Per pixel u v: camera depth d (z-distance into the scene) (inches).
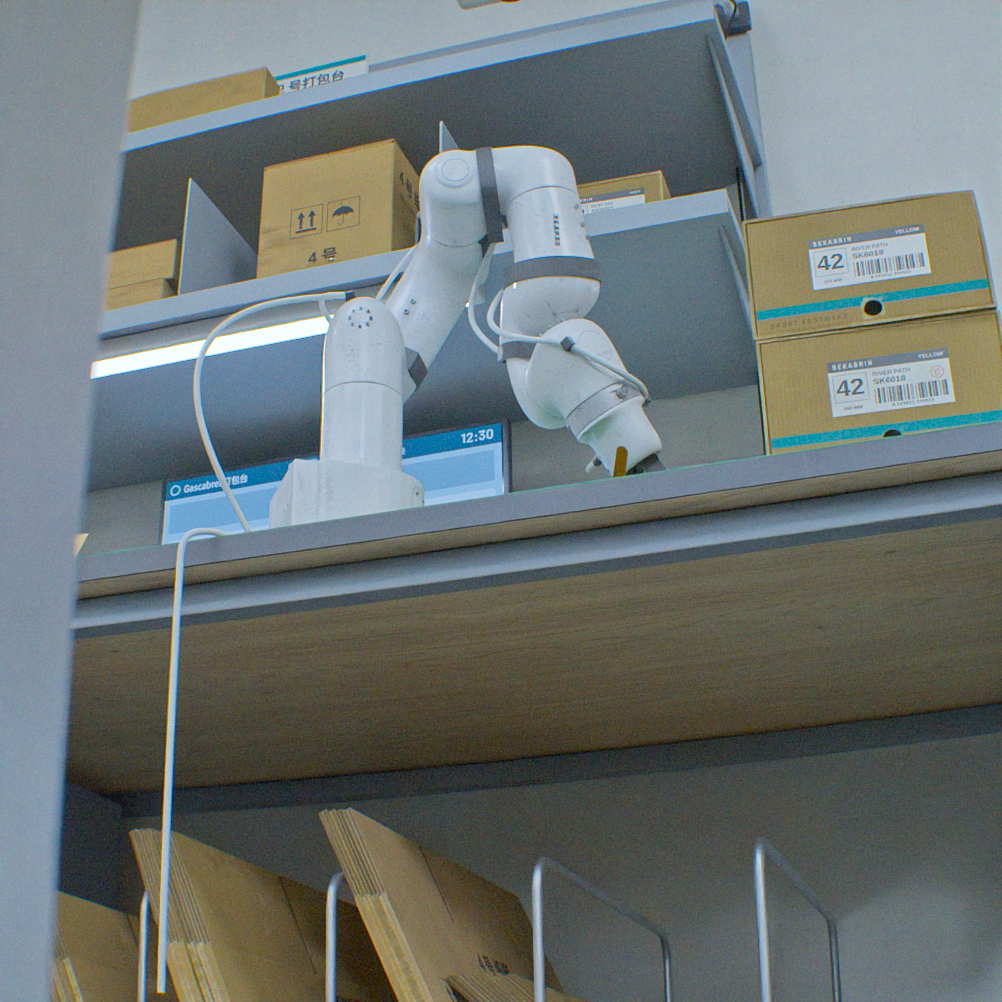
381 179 82.62
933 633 66.07
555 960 80.45
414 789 83.26
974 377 53.06
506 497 54.62
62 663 8.06
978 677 72.03
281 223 83.50
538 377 63.54
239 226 96.91
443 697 72.31
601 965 79.65
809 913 77.58
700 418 89.98
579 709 74.50
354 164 83.59
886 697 74.34
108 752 80.53
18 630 7.71
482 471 85.30
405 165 84.77
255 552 56.77
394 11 109.19
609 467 63.12
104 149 9.21
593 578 59.17
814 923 77.31
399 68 84.71
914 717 76.89
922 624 64.97
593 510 53.54
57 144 8.69
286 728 76.58
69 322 8.60
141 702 72.51
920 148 92.50
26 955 7.30
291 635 64.27
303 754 80.99
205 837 89.01
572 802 83.53
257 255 91.24
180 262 83.97
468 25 106.61
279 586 57.60
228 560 56.99
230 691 71.05
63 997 62.01
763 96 97.21
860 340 54.64
